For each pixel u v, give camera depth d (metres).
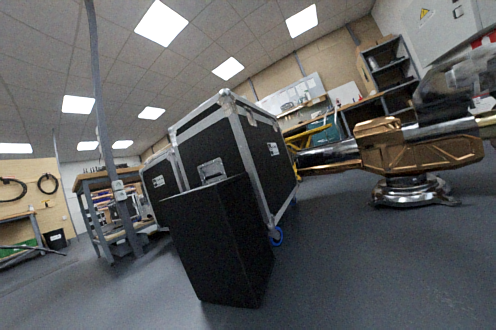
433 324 0.206
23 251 1.778
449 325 0.204
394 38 1.997
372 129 0.650
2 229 1.885
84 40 1.512
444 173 0.650
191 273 0.472
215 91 4.150
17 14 1.177
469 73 0.384
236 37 2.514
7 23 1.214
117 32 1.634
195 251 0.448
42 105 2.069
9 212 1.955
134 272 0.822
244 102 0.771
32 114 2.136
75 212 4.457
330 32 2.875
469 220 0.355
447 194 0.467
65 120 2.716
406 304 0.237
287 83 3.548
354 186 1.129
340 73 2.960
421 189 0.523
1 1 1.122
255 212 0.570
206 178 0.753
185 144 0.799
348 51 2.790
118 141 4.933
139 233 1.440
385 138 0.624
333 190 1.235
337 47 2.880
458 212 0.391
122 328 0.382
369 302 0.276
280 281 0.480
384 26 2.225
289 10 2.155
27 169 2.214
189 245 0.456
